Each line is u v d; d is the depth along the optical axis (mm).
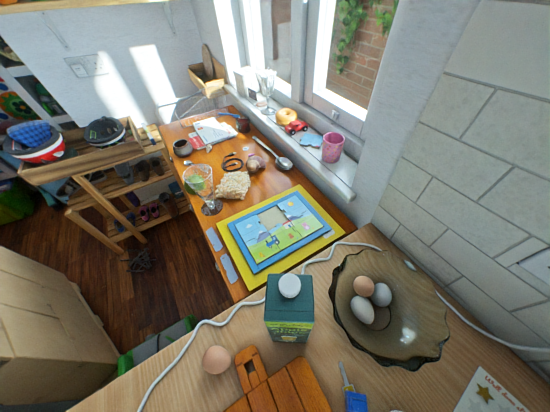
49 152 1028
